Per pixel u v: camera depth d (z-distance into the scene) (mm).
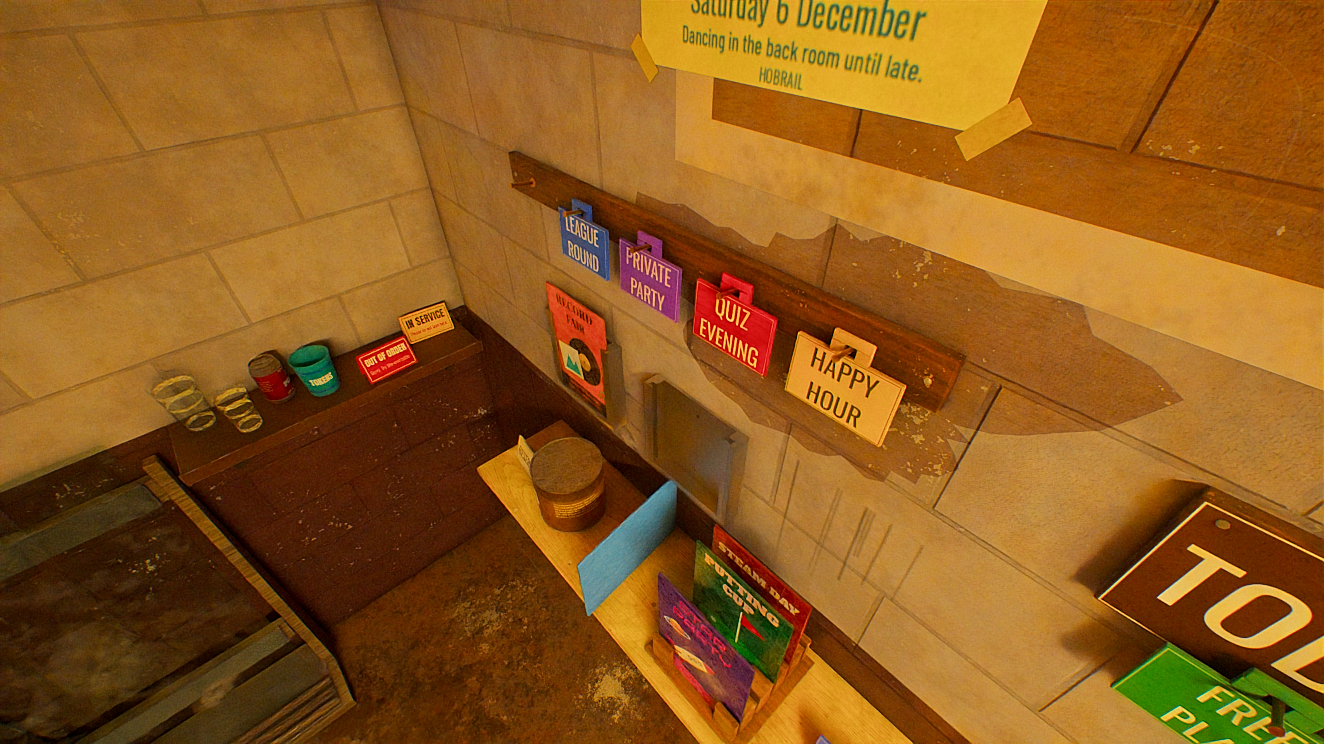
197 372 1268
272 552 1636
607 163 796
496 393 1858
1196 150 335
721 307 694
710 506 978
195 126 1059
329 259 1342
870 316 559
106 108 969
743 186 621
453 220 1403
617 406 1104
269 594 1576
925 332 531
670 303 772
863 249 541
